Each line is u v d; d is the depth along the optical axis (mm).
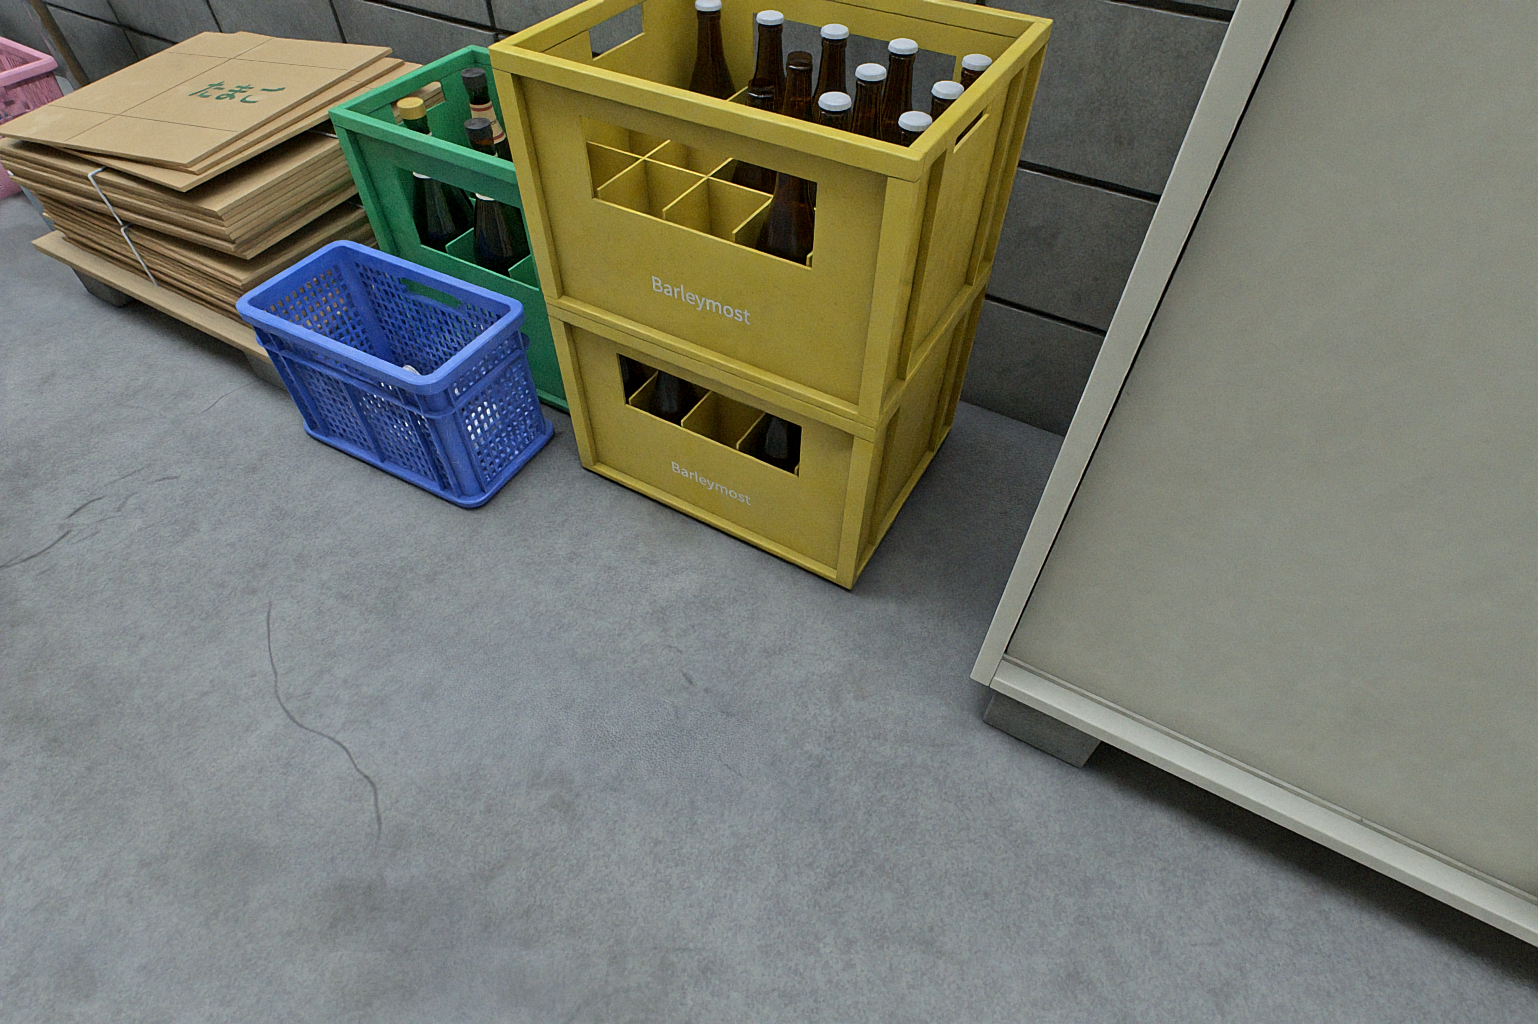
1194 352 554
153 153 1148
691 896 836
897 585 1097
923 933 815
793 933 814
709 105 705
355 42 1512
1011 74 785
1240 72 414
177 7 1714
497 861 857
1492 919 725
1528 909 720
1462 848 728
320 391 1165
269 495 1192
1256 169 465
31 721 955
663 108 730
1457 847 731
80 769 917
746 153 731
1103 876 853
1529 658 576
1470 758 659
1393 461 534
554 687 991
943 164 711
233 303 1245
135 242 1300
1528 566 534
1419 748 679
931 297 898
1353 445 541
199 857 856
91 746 935
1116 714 842
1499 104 395
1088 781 920
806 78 1113
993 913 828
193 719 959
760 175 941
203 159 1135
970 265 999
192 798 897
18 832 870
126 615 1053
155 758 927
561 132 826
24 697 975
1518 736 623
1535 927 711
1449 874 740
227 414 1305
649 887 841
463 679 997
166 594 1075
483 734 950
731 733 954
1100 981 788
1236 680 734
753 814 892
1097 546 713
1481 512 527
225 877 843
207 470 1224
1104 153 983
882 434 946
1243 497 608
